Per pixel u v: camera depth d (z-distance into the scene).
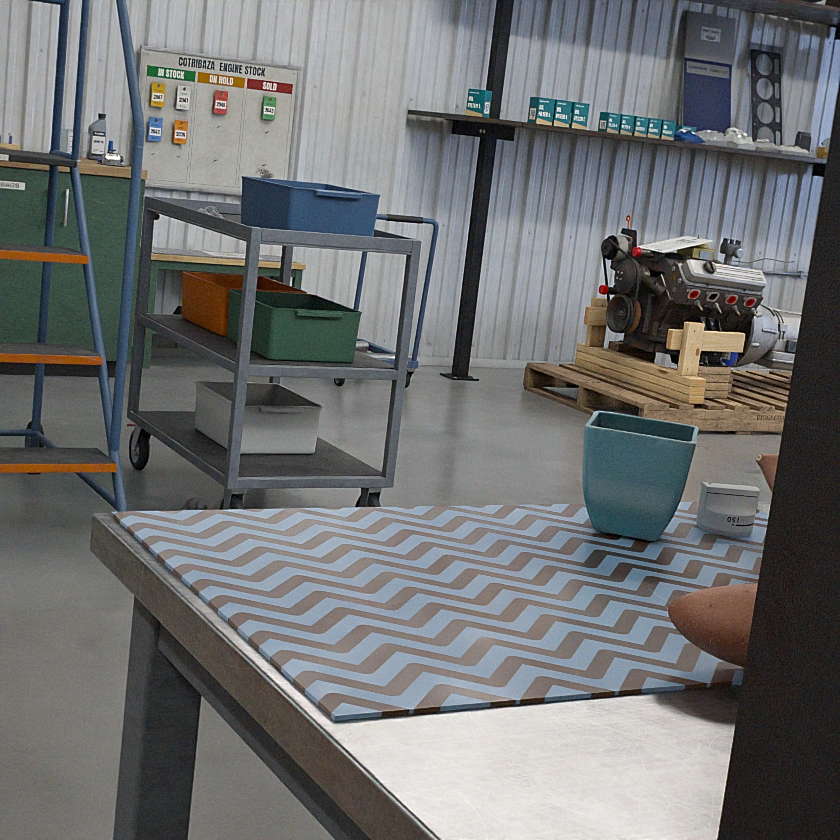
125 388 6.450
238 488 4.276
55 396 6.114
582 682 0.896
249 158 7.316
